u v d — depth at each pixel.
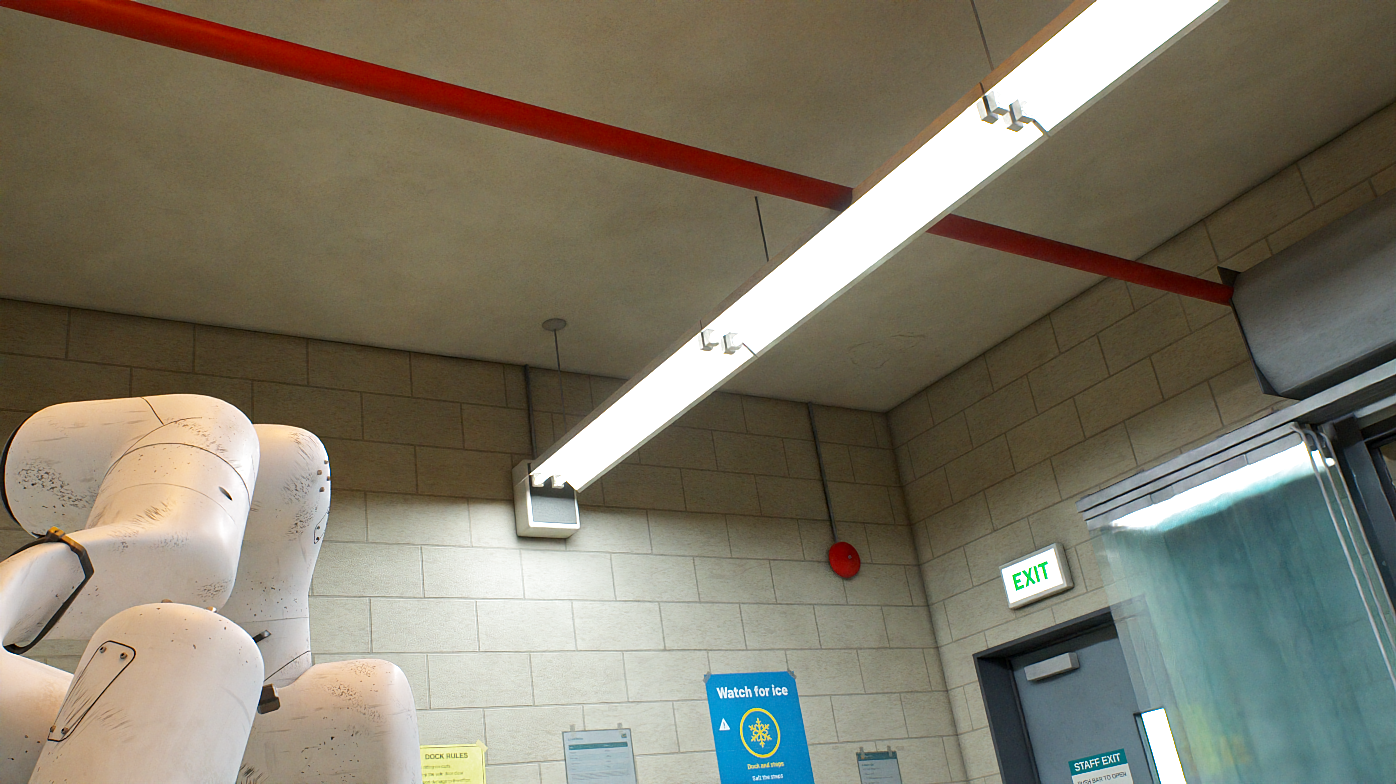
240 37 2.326
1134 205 4.507
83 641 3.693
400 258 4.114
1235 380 4.493
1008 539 5.330
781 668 5.080
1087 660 5.153
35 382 3.932
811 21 3.310
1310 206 4.319
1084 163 4.185
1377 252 3.672
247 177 3.584
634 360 5.112
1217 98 3.936
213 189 3.614
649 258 4.353
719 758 4.734
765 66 3.458
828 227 3.232
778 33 3.335
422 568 4.393
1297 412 3.878
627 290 4.547
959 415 5.659
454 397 4.765
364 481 4.411
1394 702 3.903
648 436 4.277
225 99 3.259
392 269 4.171
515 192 3.854
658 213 4.088
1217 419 4.538
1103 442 4.960
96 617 0.646
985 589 5.412
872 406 5.984
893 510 5.834
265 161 3.527
